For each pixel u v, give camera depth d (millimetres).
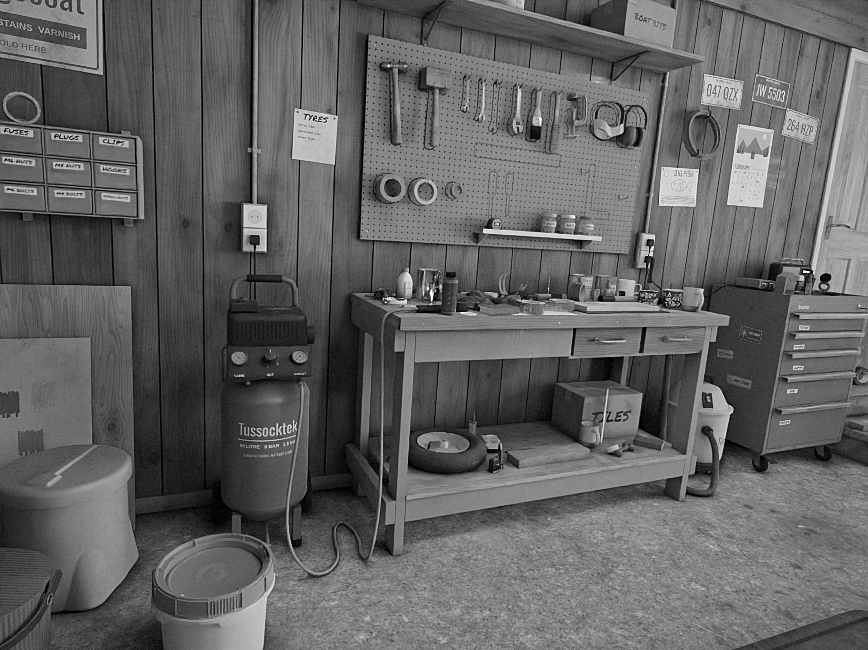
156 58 1920
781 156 3252
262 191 2140
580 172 2677
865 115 3488
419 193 2369
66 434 1939
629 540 2231
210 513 2225
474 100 2389
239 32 2007
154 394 2123
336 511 2304
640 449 2579
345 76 2183
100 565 1664
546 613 1768
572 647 1628
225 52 2001
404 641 1608
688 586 1956
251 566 1525
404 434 1942
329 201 2250
